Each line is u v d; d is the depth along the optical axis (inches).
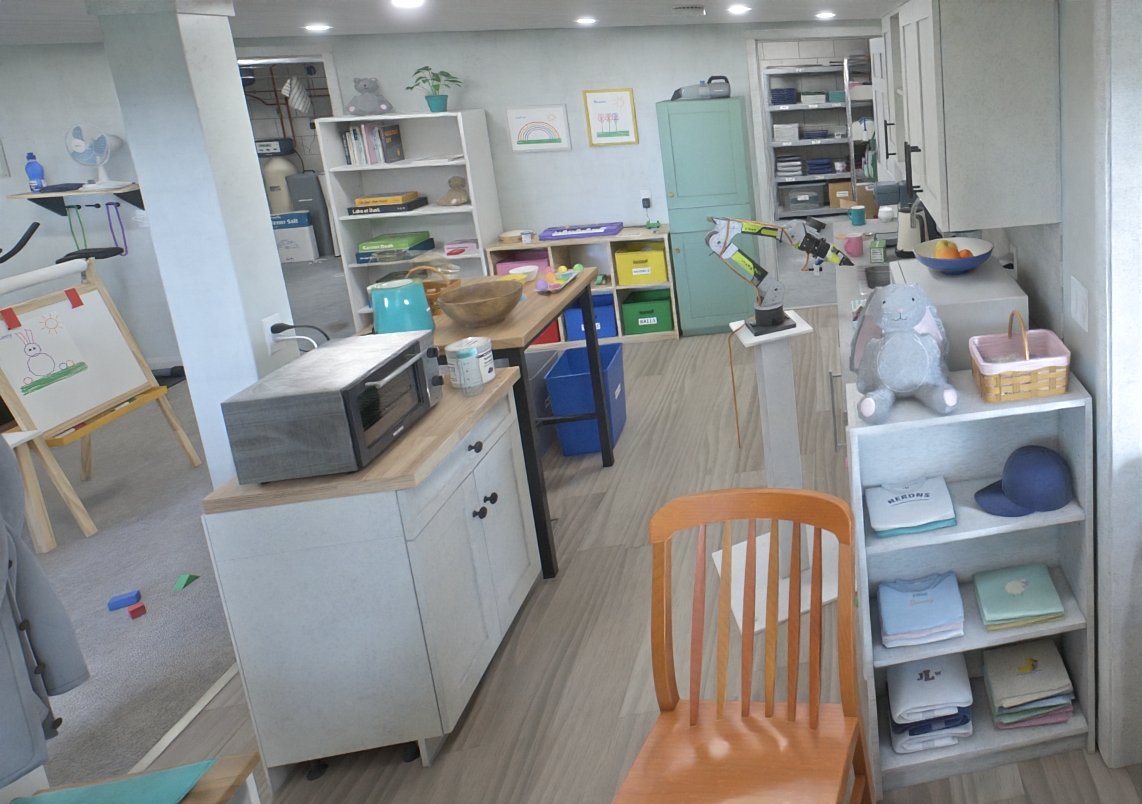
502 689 86.87
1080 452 71.57
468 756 78.58
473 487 85.55
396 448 77.10
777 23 197.59
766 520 116.63
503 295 101.20
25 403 115.90
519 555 96.56
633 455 137.45
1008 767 75.08
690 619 96.61
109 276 178.38
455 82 185.41
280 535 70.86
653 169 197.93
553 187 193.95
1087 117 68.37
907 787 73.44
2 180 171.09
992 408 67.79
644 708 83.58
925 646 71.30
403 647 74.92
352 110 172.46
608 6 122.43
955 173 75.01
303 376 73.80
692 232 189.82
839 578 60.86
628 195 197.85
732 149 188.49
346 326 213.61
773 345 97.34
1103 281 65.77
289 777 77.01
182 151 80.08
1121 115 62.71
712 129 186.73
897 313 68.34
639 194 198.34
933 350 70.93
